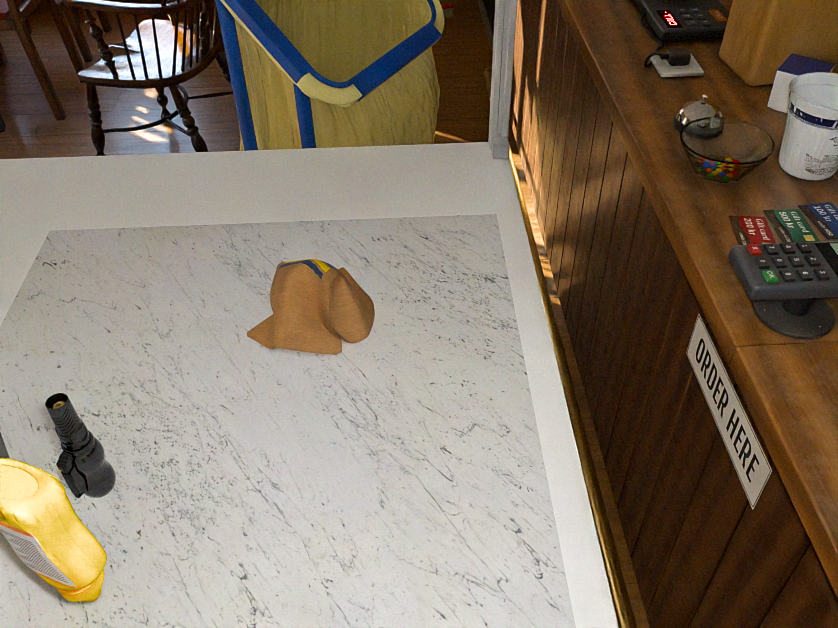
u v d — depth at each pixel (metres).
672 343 1.337
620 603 1.464
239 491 0.826
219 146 3.132
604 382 1.800
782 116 1.387
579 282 2.001
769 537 1.011
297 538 0.783
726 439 1.130
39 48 3.854
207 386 0.937
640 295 1.502
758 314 1.004
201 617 0.724
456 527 0.789
